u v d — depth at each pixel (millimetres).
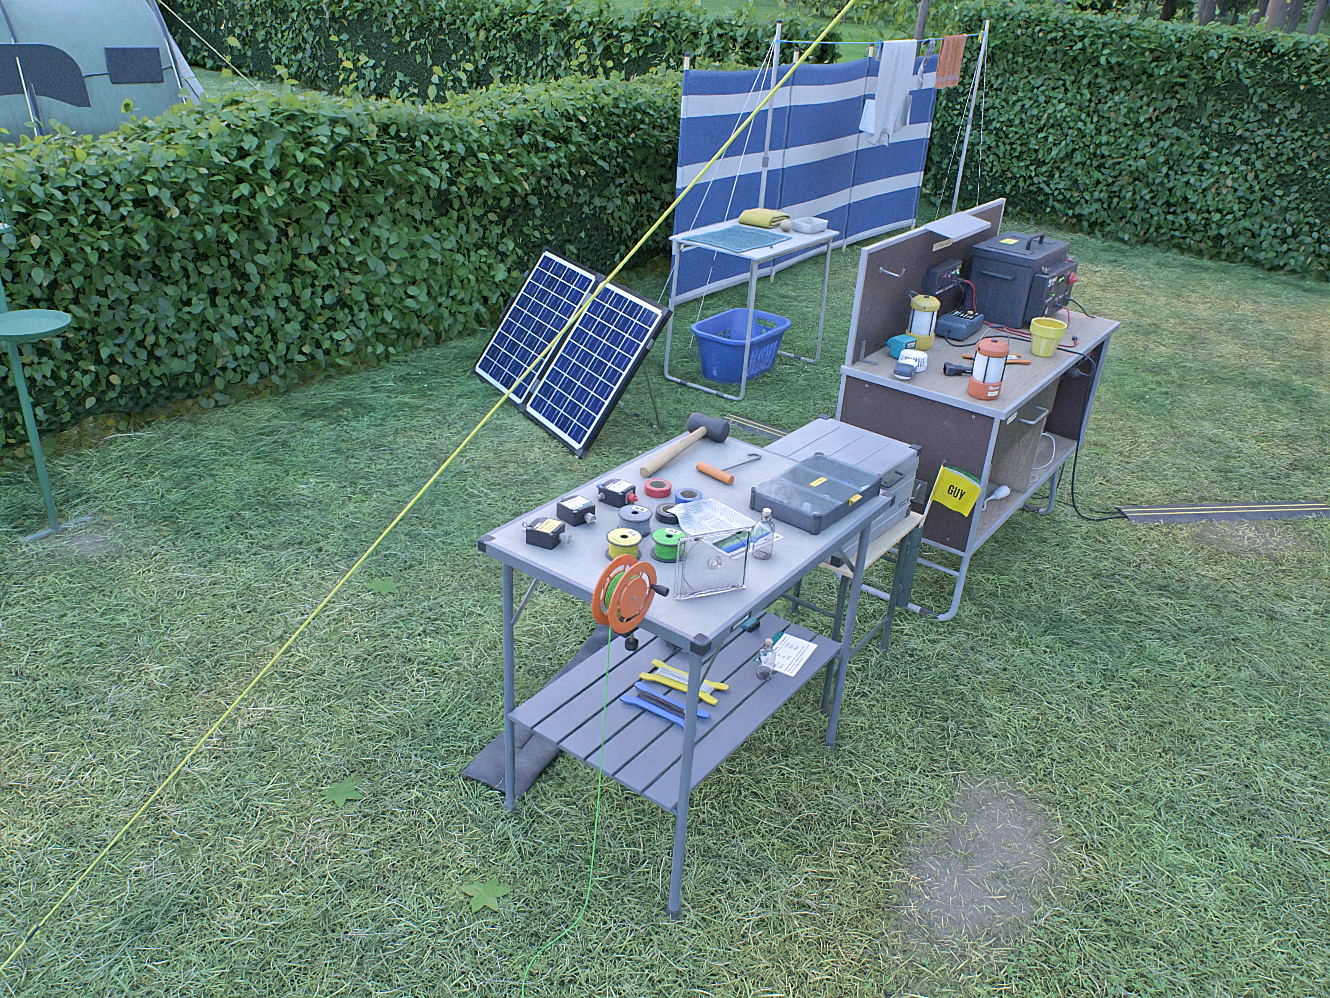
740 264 6089
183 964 1958
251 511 3485
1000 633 3134
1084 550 3631
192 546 3313
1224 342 5892
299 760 2479
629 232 5823
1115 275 6985
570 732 2190
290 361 4304
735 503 2241
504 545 2025
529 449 4102
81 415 3674
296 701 2661
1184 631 3207
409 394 4503
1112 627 3202
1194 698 2887
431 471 3849
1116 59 7319
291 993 1919
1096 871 2332
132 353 3742
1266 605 3394
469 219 4857
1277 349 5860
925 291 3265
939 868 2310
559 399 4249
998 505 3247
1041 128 7887
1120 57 7308
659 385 4776
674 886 2102
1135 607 3334
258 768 2458
